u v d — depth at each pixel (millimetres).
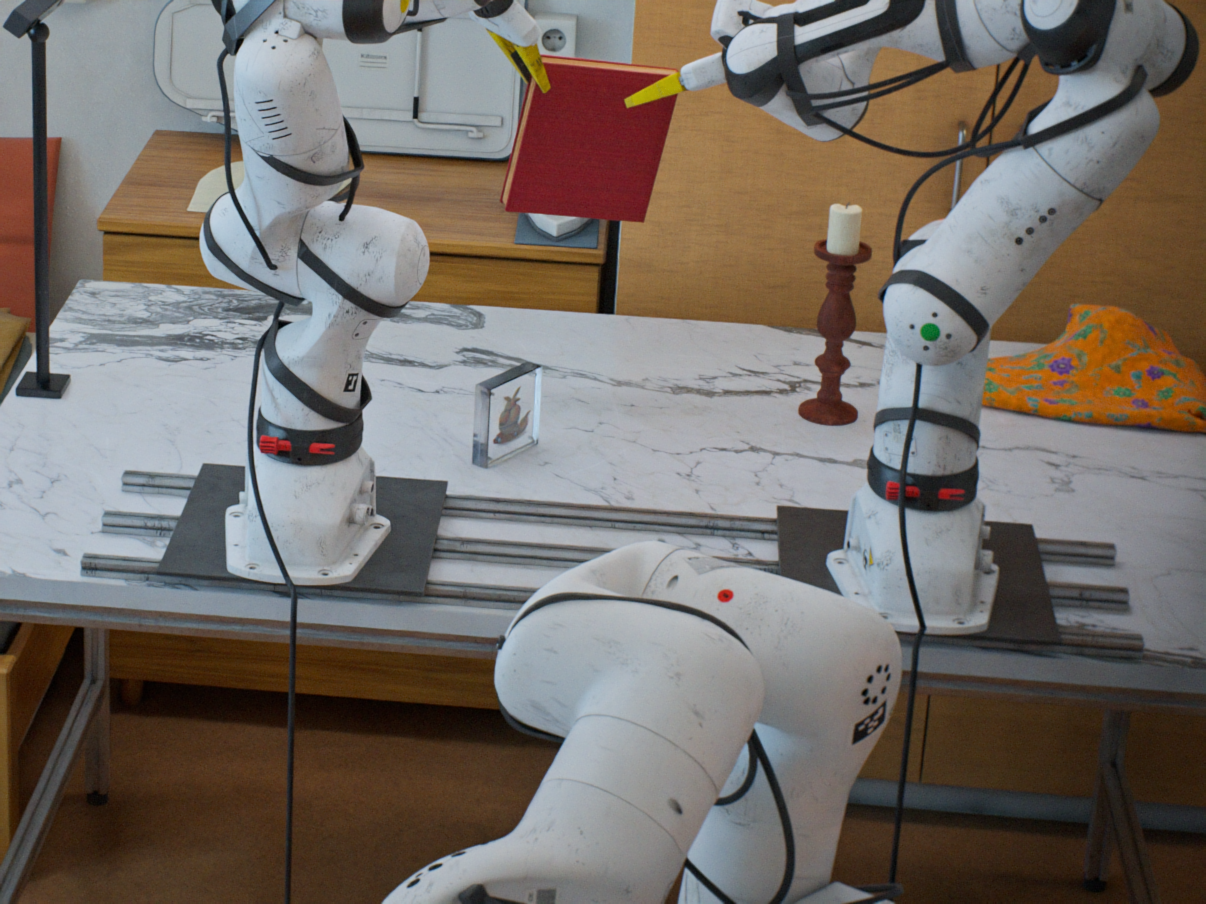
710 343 3813
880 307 3961
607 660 1491
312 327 3043
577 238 4145
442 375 3679
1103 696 3007
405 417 3544
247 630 3097
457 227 4190
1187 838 4223
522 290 4151
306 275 3019
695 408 3597
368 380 3656
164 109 4611
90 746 4193
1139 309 3917
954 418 2988
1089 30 2831
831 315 3523
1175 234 3874
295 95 2845
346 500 3077
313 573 3043
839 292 3516
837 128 3158
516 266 4139
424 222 4208
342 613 3063
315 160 2905
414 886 1405
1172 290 3902
